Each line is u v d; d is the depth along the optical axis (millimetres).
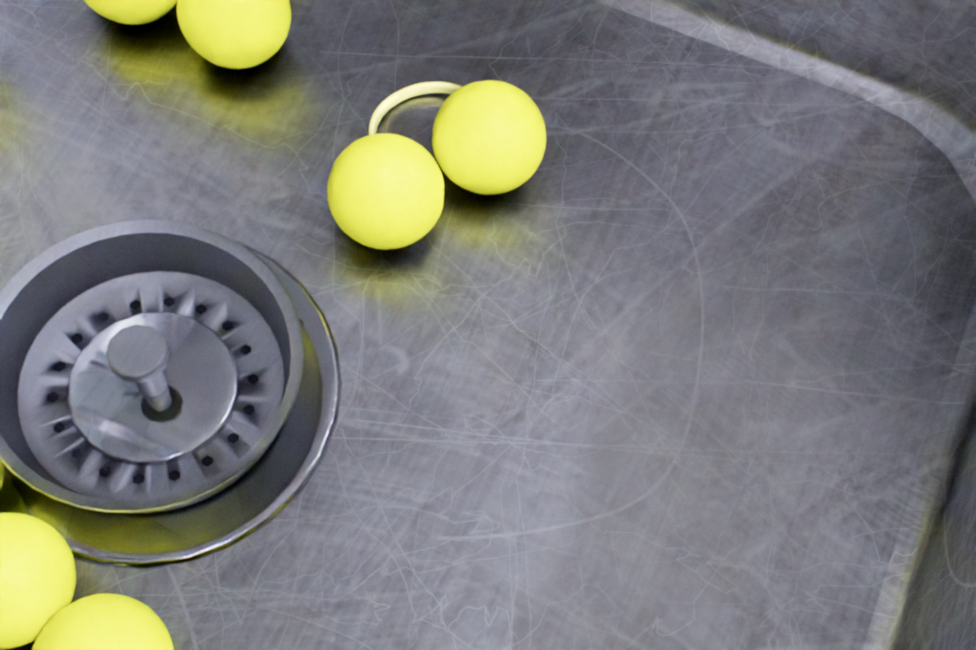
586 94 391
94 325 355
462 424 350
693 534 342
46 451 342
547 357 359
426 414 351
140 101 384
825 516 345
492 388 355
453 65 393
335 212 353
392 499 342
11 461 322
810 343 364
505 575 336
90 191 372
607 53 397
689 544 341
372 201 345
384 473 344
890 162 387
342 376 354
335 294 363
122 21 382
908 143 389
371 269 367
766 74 397
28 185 372
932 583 325
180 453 341
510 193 378
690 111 391
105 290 359
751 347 363
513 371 357
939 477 348
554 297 366
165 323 354
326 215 372
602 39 399
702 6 398
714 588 337
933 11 368
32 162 375
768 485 348
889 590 338
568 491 345
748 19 395
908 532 344
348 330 359
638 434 351
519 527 340
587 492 345
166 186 374
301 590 332
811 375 360
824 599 337
